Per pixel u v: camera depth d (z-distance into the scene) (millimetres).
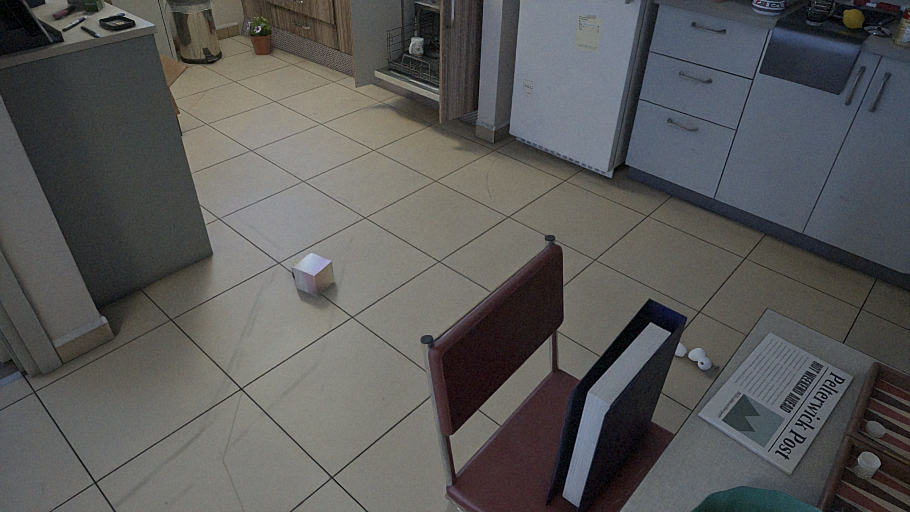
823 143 2293
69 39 1774
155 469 1665
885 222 2265
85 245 2037
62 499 1584
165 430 1768
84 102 1843
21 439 1727
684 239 2624
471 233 2618
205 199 2780
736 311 2257
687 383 1968
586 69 2743
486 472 1153
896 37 2017
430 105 3656
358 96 3779
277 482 1645
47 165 1840
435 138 3339
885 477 859
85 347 1991
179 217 2263
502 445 1202
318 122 3464
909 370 2036
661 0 2448
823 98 2225
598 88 2744
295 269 2236
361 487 1641
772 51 2232
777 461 879
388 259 2455
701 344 2113
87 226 2014
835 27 2156
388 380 1946
